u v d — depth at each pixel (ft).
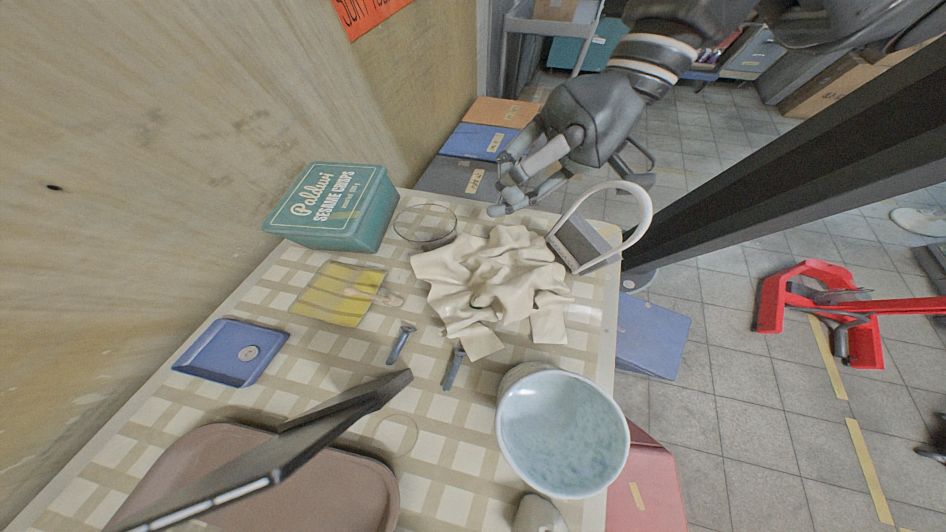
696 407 2.676
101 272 0.624
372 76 1.263
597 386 0.562
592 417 0.641
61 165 0.521
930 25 0.497
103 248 0.614
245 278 0.991
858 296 2.817
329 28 0.965
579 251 0.845
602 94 0.440
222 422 0.660
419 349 0.823
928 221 3.958
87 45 0.502
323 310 0.850
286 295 0.922
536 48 5.789
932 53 0.851
